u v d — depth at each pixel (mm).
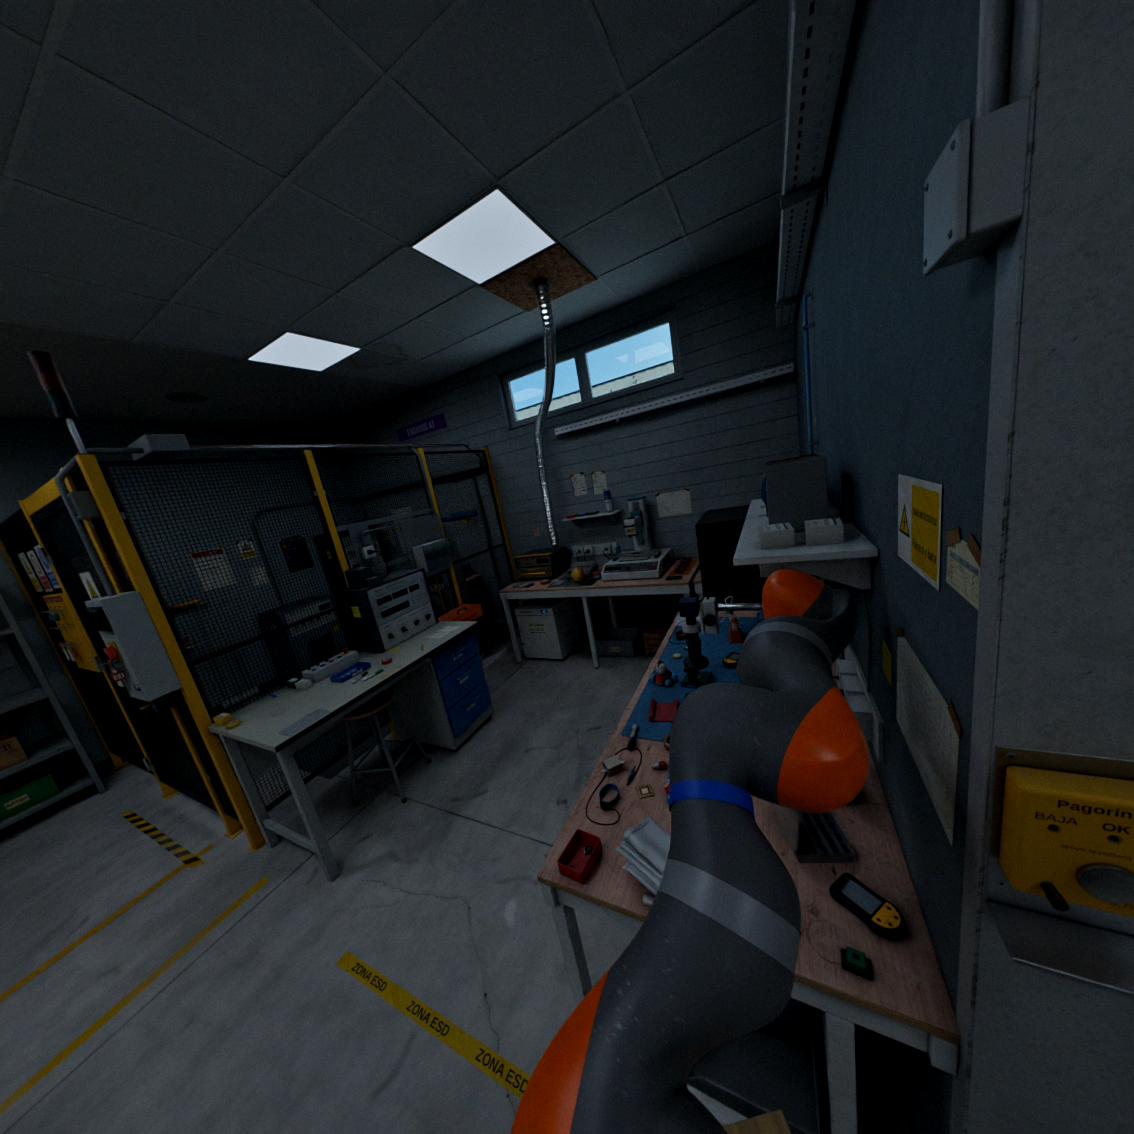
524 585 3765
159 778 2842
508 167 1675
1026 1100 536
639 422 3477
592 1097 321
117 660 1916
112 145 1278
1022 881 431
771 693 518
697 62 1385
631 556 3523
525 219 2003
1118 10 282
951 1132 643
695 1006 343
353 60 1176
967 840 511
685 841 434
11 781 2959
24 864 2487
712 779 466
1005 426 370
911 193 563
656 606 3905
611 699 3021
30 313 1984
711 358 3091
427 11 1094
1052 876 417
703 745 495
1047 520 371
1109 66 290
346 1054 1295
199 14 1009
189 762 2430
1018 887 435
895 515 736
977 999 527
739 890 380
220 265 1916
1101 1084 488
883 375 753
